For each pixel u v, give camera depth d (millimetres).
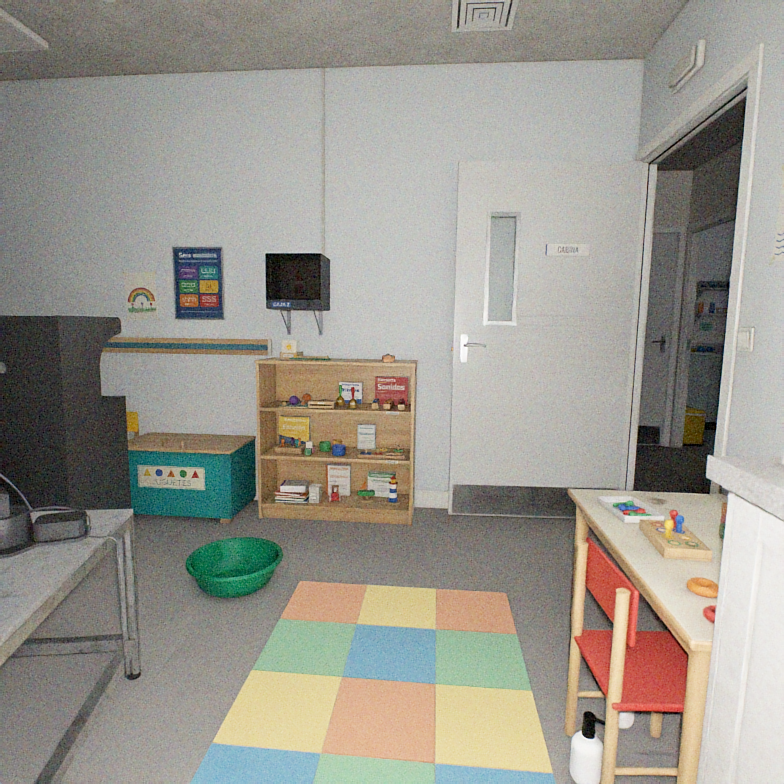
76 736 1206
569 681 1394
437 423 3148
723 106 2060
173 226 3144
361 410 2852
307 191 3044
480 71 2873
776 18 1672
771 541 761
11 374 2246
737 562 845
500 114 2892
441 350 3090
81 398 2317
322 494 3159
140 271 3199
